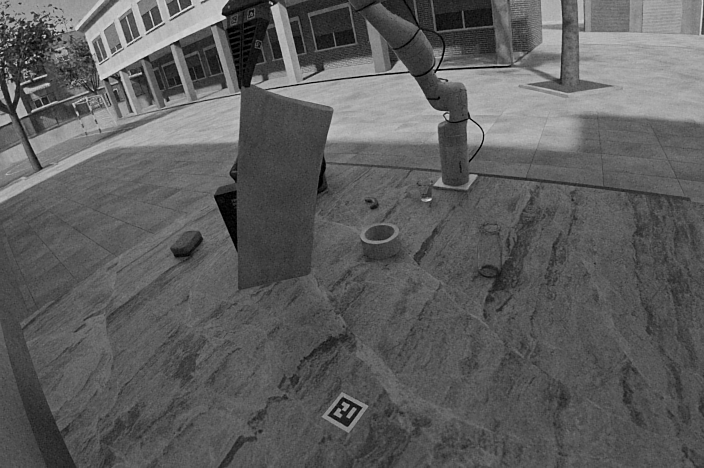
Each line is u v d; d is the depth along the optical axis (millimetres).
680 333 481
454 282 735
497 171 2790
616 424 394
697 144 2593
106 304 887
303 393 559
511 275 716
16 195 6947
